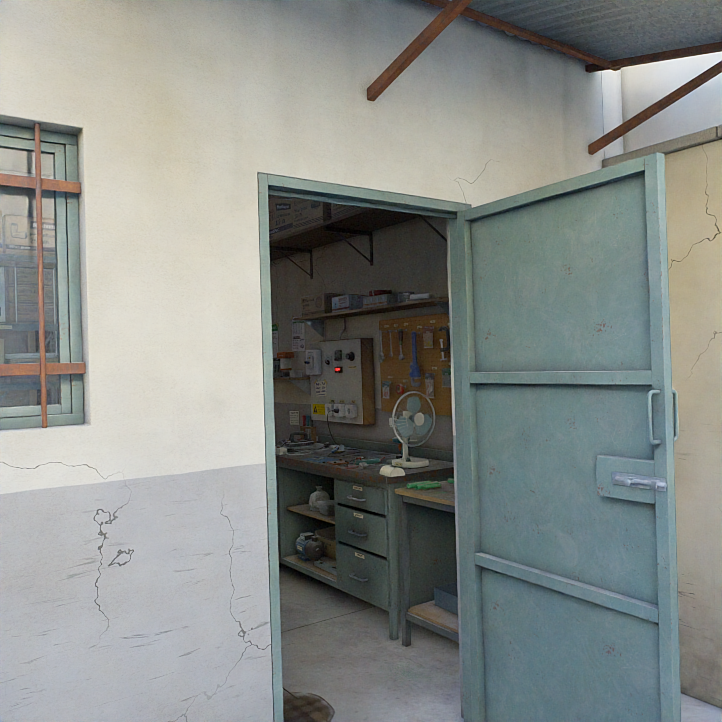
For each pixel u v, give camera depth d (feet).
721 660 9.112
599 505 7.074
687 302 9.407
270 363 7.095
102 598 6.082
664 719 6.373
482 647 8.552
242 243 6.939
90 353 6.071
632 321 6.705
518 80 9.351
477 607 8.519
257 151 7.057
